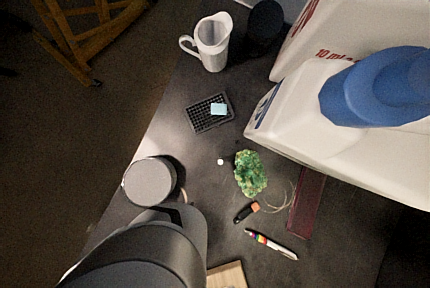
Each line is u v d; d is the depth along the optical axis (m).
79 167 1.275
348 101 0.085
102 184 1.268
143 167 0.315
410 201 0.141
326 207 0.337
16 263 1.275
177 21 1.268
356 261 0.334
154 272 0.060
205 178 0.345
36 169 1.282
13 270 1.274
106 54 1.281
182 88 0.349
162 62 1.268
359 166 0.137
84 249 0.350
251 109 0.344
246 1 0.348
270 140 0.151
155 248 0.069
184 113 0.335
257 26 0.275
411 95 0.071
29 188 1.281
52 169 1.280
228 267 0.330
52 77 1.289
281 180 0.340
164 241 0.074
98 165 1.271
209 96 0.334
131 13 1.171
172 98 0.350
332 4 0.156
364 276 0.334
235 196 0.343
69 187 1.274
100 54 1.282
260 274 0.339
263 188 0.341
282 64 0.264
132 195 0.315
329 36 0.185
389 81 0.075
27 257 1.274
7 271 1.275
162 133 0.349
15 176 1.285
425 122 0.094
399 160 0.136
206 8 0.350
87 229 1.266
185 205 0.130
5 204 1.283
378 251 0.334
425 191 0.135
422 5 0.145
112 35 1.209
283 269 0.338
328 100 0.097
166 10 1.271
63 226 1.271
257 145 0.343
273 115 0.152
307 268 0.337
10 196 1.284
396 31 0.164
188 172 0.346
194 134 0.345
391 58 0.082
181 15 1.267
